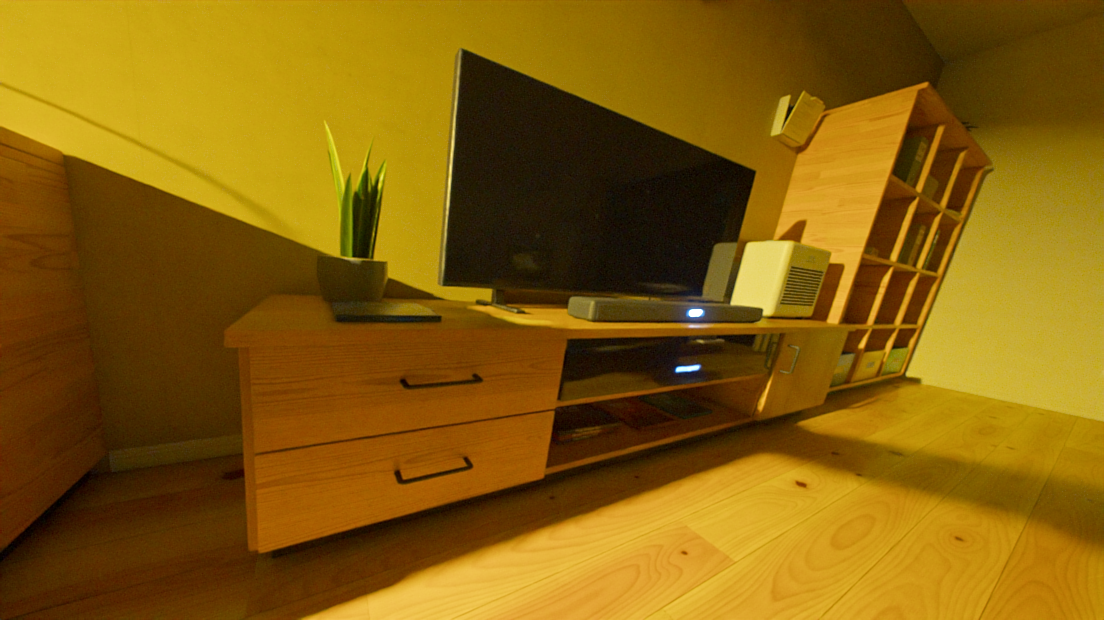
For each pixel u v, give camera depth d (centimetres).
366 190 62.1
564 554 54.9
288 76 63.4
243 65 60.3
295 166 67.3
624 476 78.4
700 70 109.9
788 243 109.5
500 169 70.7
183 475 66.2
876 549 61.8
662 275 102.4
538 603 46.3
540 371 58.4
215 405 70.9
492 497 66.9
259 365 38.7
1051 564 61.7
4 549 46.1
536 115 71.4
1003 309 176.3
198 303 65.5
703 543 59.8
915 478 88.6
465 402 52.9
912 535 66.4
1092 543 68.5
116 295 60.0
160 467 68.0
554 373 60.0
